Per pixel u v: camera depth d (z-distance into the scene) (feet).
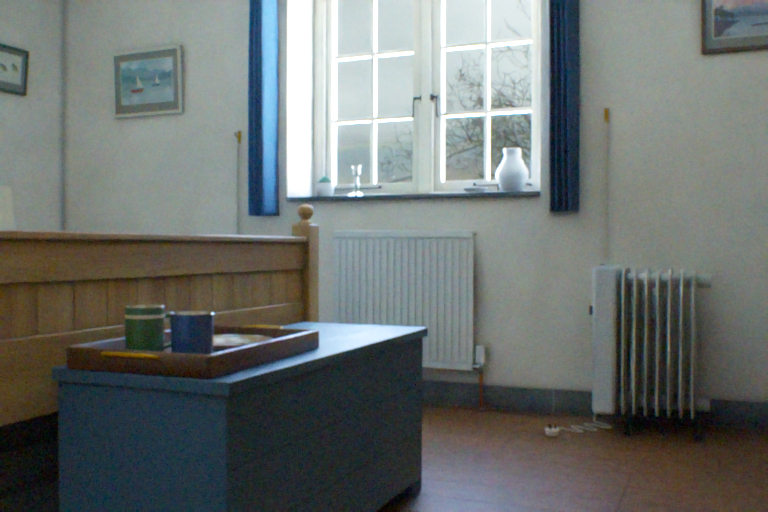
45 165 13.875
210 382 4.441
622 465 8.243
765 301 9.861
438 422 10.287
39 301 5.181
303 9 12.911
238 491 4.564
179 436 4.574
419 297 11.405
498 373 11.190
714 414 10.056
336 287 11.914
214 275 6.999
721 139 10.045
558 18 10.518
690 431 9.762
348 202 12.070
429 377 11.587
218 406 4.469
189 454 4.548
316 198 12.206
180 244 6.505
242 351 4.821
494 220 11.197
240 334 6.088
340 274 11.905
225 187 12.920
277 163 12.480
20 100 13.355
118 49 13.756
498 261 11.179
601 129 10.621
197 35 13.115
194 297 6.732
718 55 10.049
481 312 11.279
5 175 13.084
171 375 4.564
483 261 11.263
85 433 4.846
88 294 5.590
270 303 7.881
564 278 10.825
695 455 8.628
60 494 4.930
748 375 9.941
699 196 10.152
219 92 12.954
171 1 13.315
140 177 13.585
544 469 8.104
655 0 10.339
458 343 11.184
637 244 10.453
